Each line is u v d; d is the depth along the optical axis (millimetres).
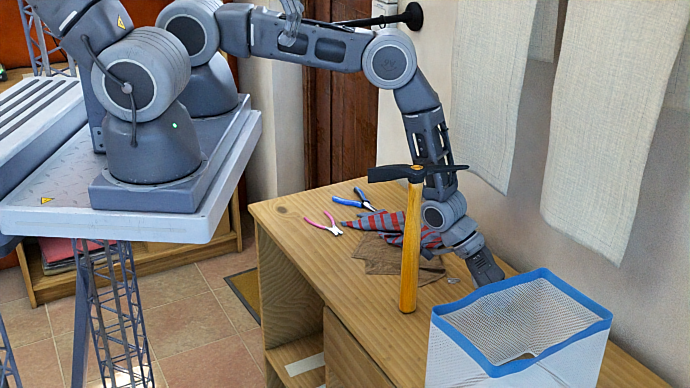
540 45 1225
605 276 1282
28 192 1035
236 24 1150
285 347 1948
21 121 1135
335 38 1155
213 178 1077
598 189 1117
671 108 1017
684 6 910
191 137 1012
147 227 983
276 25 1152
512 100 1256
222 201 1061
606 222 1121
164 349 2376
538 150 1368
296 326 1960
